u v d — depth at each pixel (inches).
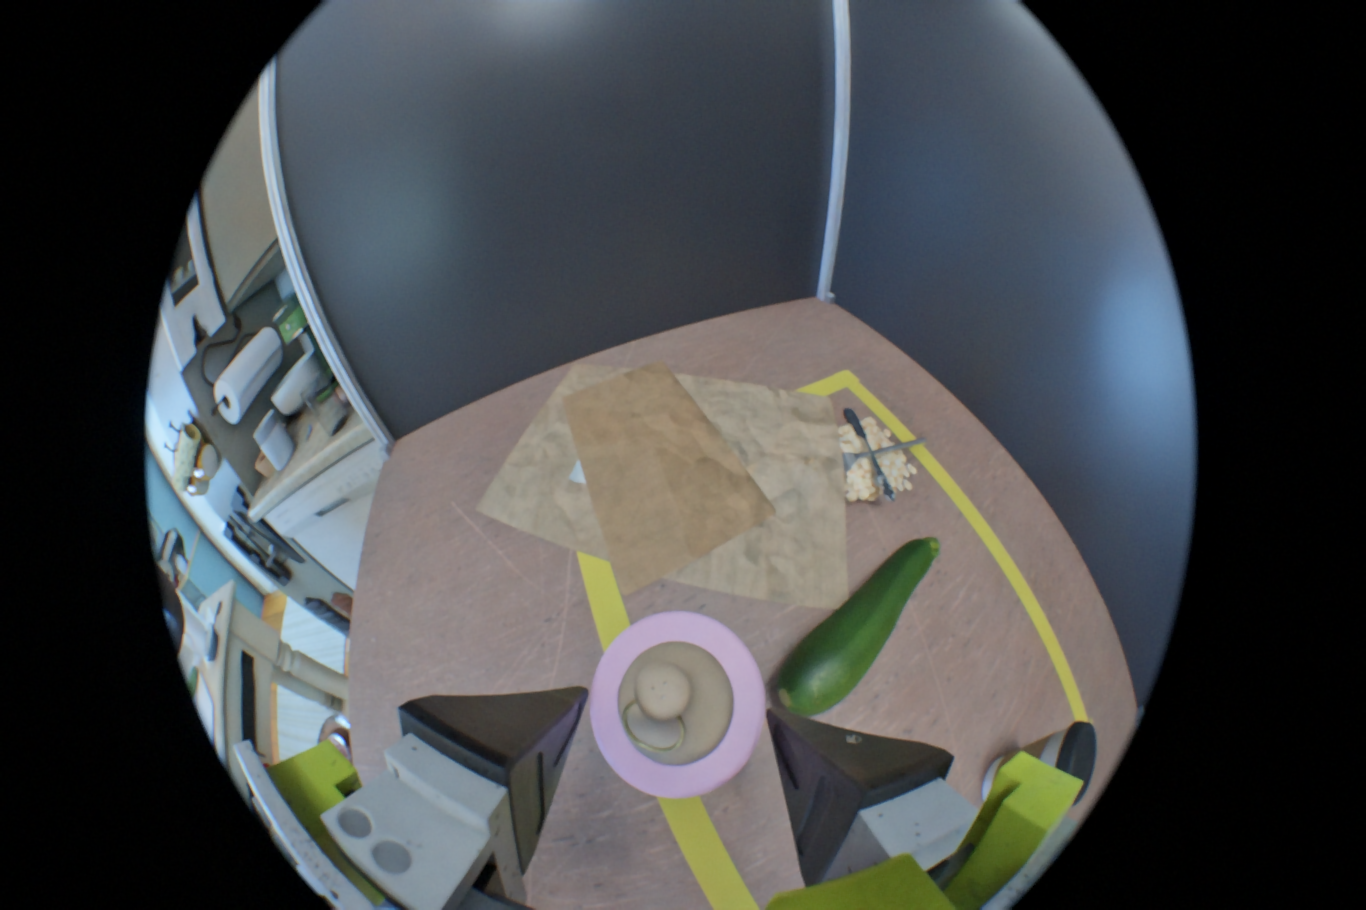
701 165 14.20
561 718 2.33
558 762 2.15
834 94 12.38
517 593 9.75
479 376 16.59
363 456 17.89
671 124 12.14
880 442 12.35
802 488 11.45
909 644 7.37
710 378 16.61
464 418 16.42
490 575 10.18
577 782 5.93
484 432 15.39
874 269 17.83
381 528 11.50
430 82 5.79
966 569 8.38
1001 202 7.09
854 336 19.34
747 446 13.36
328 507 18.95
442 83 6.17
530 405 16.48
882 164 13.14
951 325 13.57
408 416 15.46
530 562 10.53
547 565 10.45
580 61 8.38
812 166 15.98
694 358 18.08
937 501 10.55
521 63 7.36
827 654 6.17
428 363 14.46
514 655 8.34
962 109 6.00
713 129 12.92
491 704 2.04
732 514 11.24
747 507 11.36
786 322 20.64
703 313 20.73
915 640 7.39
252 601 25.99
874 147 12.93
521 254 13.69
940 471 11.50
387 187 7.92
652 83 10.29
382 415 14.39
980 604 7.35
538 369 18.20
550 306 16.19
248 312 10.40
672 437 13.94
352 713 5.57
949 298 13.05
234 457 9.37
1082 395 5.78
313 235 6.42
